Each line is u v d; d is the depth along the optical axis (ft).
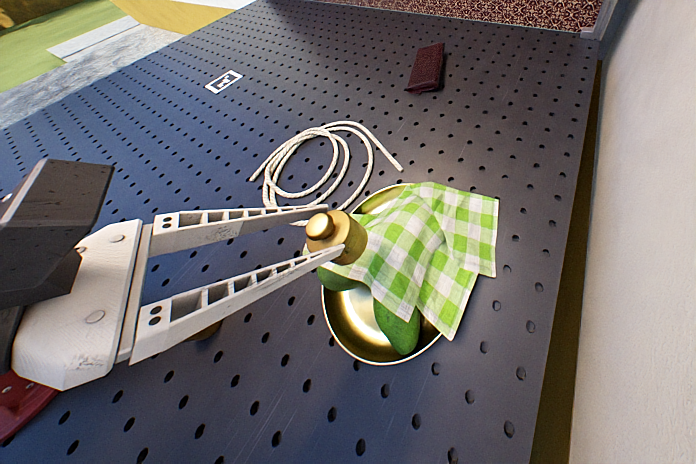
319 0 4.097
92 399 1.109
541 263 1.213
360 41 2.998
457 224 1.288
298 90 2.492
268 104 2.406
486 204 1.412
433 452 0.879
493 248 1.282
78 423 1.062
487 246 1.281
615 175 1.577
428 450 0.884
